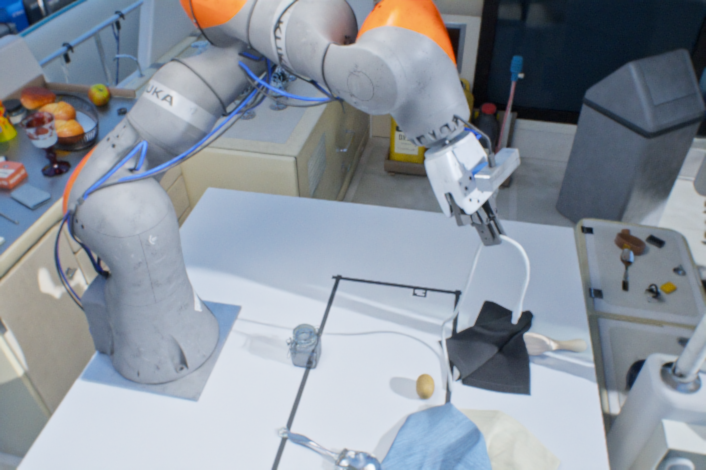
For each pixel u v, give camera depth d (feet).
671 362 3.689
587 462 3.388
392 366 3.964
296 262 4.807
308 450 3.476
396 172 10.107
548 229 5.119
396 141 9.722
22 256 4.588
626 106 7.412
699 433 3.523
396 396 3.773
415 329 4.223
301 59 2.755
